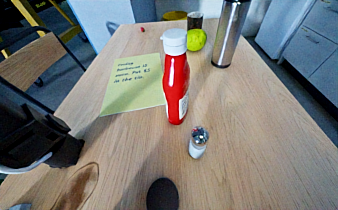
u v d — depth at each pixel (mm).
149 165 257
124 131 312
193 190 226
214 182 232
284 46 1507
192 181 235
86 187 239
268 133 285
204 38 486
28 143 176
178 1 1818
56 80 1699
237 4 307
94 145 293
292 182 224
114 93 400
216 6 1863
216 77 422
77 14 876
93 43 1031
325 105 1148
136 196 225
